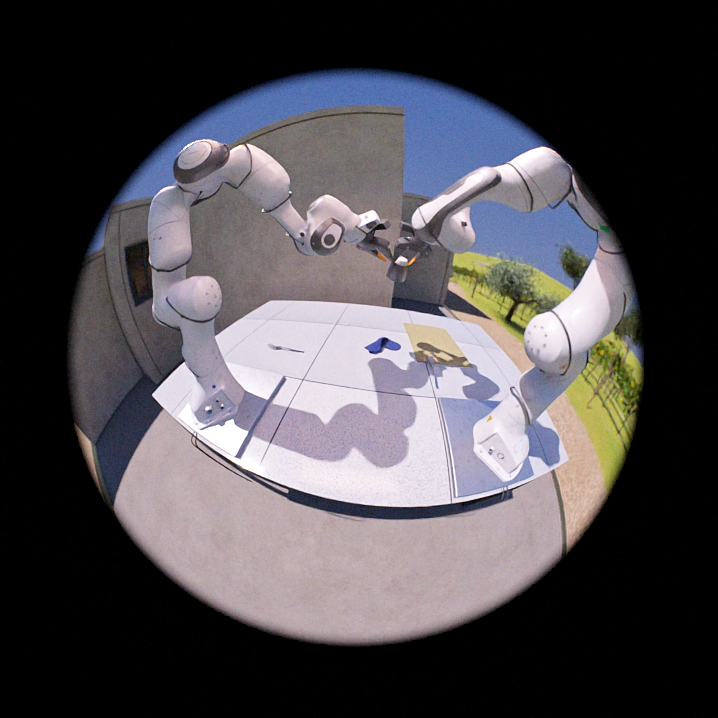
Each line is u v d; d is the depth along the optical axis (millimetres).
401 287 4617
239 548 378
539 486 555
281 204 266
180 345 1799
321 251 367
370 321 995
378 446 377
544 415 383
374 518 736
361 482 299
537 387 202
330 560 467
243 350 686
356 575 378
